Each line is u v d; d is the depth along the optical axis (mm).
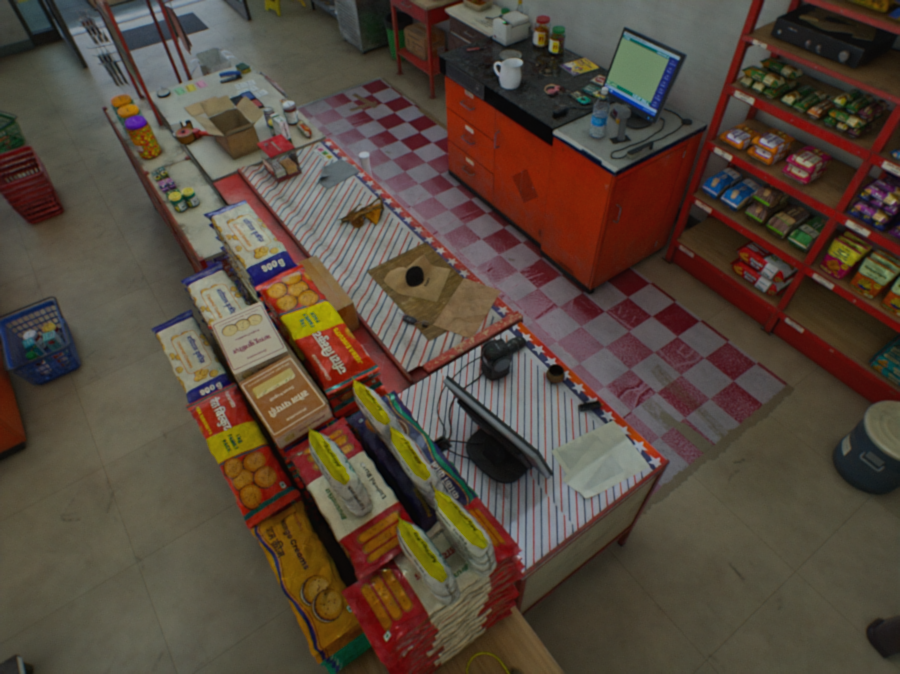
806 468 2911
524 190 3810
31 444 3122
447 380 1924
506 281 3794
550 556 1883
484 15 4495
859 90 2589
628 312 3596
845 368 3169
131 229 4233
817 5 2429
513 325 2537
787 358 3341
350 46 5988
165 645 2482
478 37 4469
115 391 3326
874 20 2291
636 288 3722
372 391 1492
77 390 3338
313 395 1592
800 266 3064
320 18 6439
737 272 3461
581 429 2178
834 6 2381
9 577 2681
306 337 1817
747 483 2869
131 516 2850
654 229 3666
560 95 3448
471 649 1802
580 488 2027
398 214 3034
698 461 2951
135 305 3750
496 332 2485
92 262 4021
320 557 1685
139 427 3170
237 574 2661
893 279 2844
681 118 3263
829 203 2809
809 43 2569
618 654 2412
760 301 3384
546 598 2558
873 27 2530
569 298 3683
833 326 3224
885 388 2993
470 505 1479
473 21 4433
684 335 3469
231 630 2512
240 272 2262
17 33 5999
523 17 3815
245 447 1897
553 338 3482
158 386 3340
